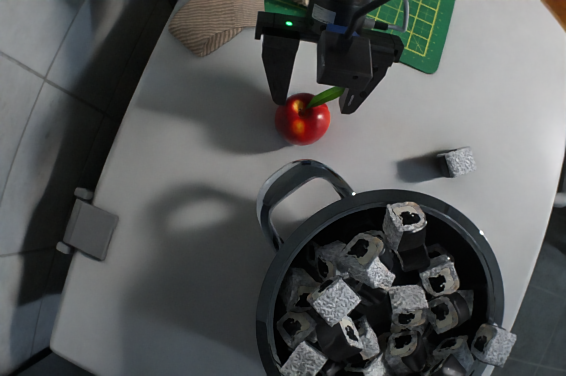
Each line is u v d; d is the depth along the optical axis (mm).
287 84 409
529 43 490
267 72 398
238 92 484
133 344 471
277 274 386
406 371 386
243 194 479
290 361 360
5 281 493
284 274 390
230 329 473
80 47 489
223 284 475
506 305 476
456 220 389
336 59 305
